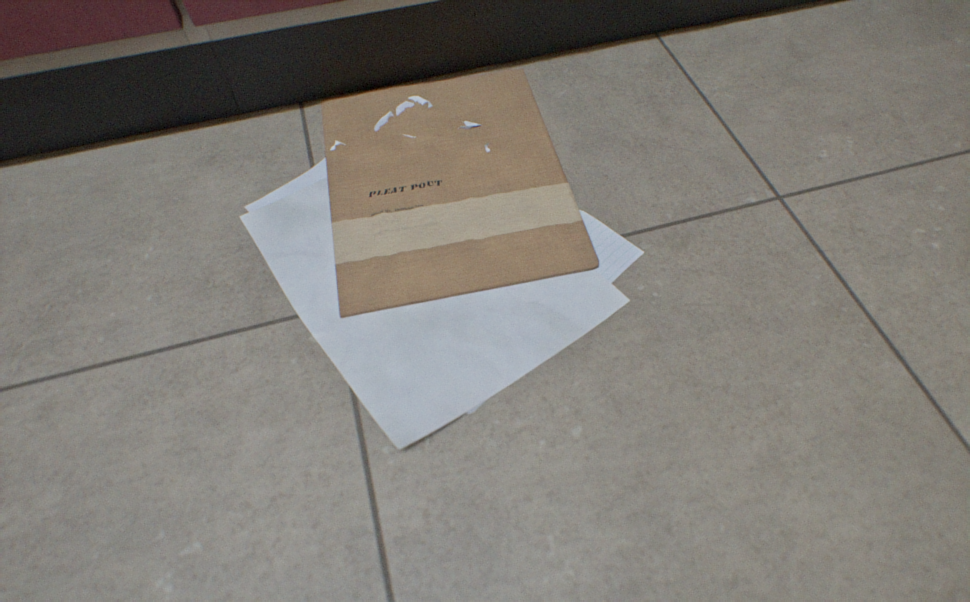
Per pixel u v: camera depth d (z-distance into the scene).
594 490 0.420
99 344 0.491
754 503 0.414
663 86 0.658
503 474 0.427
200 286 0.521
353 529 0.409
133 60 0.569
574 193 0.574
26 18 0.472
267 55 0.602
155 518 0.415
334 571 0.394
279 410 0.457
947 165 0.586
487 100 0.644
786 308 0.499
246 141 0.621
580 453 0.435
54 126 0.597
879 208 0.558
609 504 0.415
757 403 0.454
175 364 0.480
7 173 0.601
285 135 0.625
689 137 0.613
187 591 0.389
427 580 0.390
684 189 0.574
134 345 0.490
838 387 0.460
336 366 0.476
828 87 0.653
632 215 0.557
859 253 0.529
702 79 0.664
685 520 0.408
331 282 0.520
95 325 0.501
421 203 0.563
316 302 0.509
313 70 0.628
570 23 0.669
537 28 0.663
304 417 0.453
